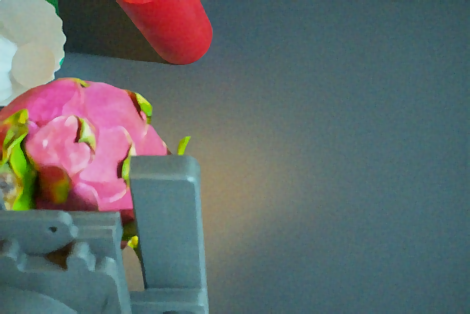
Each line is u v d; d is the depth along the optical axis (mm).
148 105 327
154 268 254
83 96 299
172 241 246
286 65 684
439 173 653
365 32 679
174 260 251
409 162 658
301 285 654
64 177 280
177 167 230
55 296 228
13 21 693
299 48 685
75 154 286
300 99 678
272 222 665
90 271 220
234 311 659
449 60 666
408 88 667
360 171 662
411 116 663
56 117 288
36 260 223
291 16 690
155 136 339
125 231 323
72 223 220
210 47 696
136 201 234
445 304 637
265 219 667
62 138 283
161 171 229
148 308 258
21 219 215
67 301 229
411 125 662
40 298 227
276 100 681
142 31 615
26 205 280
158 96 695
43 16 679
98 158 296
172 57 672
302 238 660
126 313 239
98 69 706
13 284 225
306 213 663
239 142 679
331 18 685
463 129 656
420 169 656
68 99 295
